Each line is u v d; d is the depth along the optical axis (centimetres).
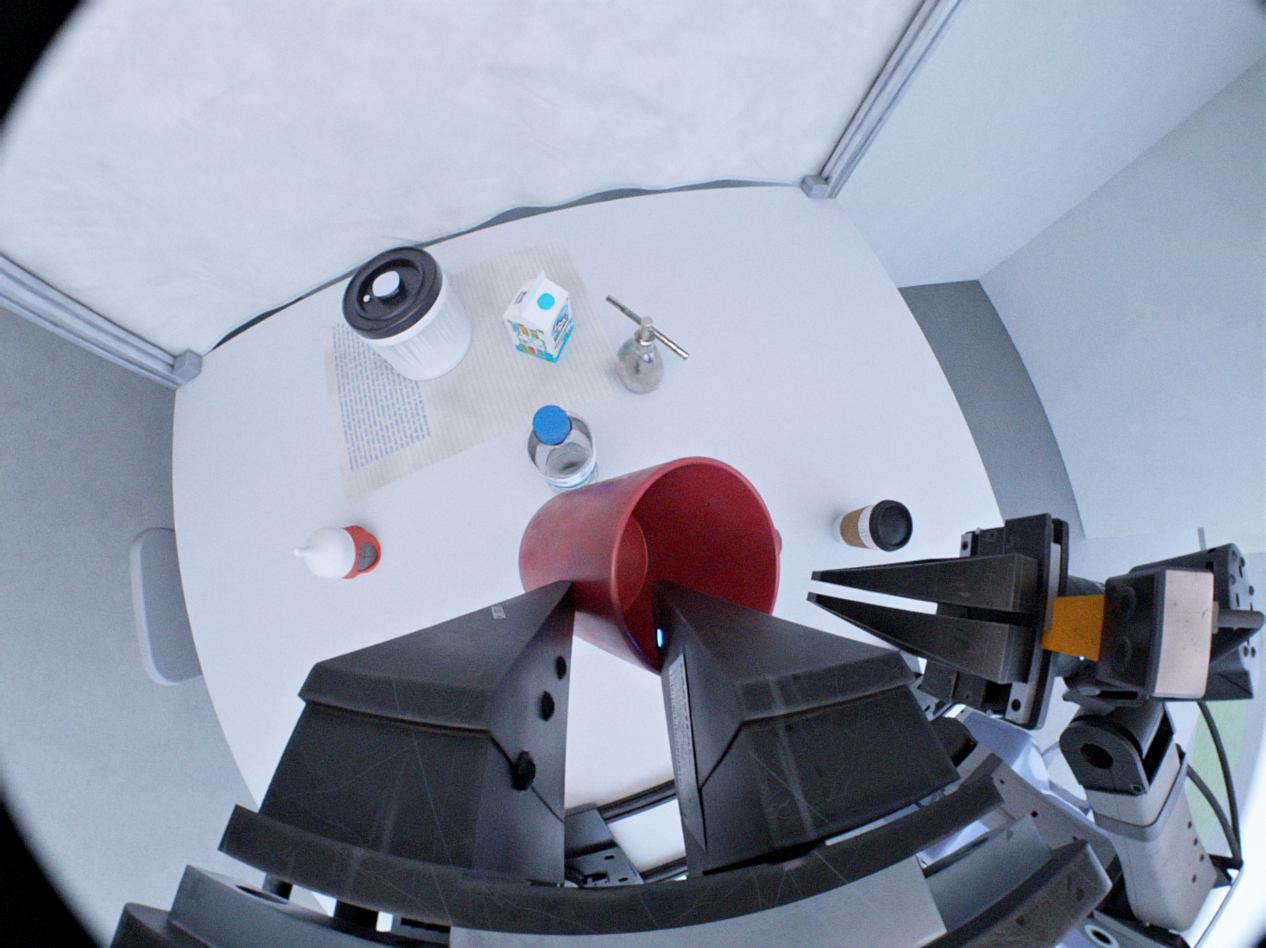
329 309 42.8
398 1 15.4
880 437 54.2
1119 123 55.3
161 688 44.4
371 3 14.1
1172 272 82.6
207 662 27.5
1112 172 86.2
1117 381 130.8
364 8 14.2
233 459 35.1
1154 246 86.2
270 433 37.4
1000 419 169.8
